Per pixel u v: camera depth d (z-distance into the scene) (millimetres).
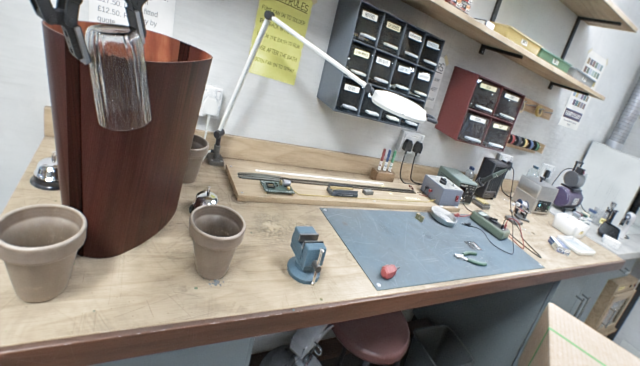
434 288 930
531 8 1696
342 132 1413
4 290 517
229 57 1090
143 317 558
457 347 1738
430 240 1175
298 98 1260
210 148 1151
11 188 938
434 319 2038
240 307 646
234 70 1112
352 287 815
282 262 806
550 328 1008
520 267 1238
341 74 1147
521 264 1265
